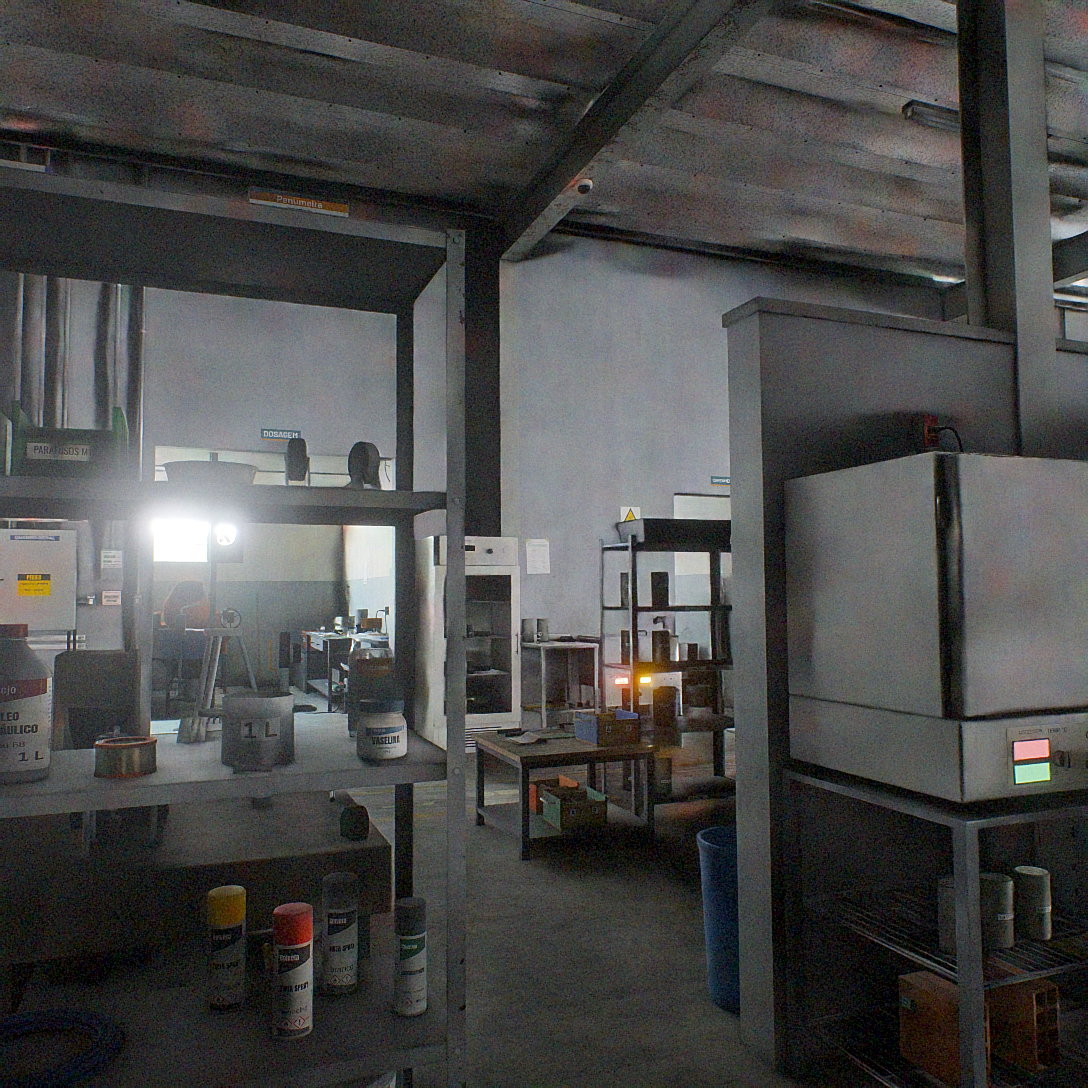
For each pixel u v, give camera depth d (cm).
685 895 381.7
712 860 278.4
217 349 693.3
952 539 193.2
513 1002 282.7
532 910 364.9
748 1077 237.9
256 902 190.3
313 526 1338.4
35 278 649.6
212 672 406.8
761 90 616.2
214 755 157.1
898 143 668.4
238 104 630.6
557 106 638.2
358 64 585.4
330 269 171.9
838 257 921.8
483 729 690.7
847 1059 246.4
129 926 181.2
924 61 578.4
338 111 642.6
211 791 135.9
